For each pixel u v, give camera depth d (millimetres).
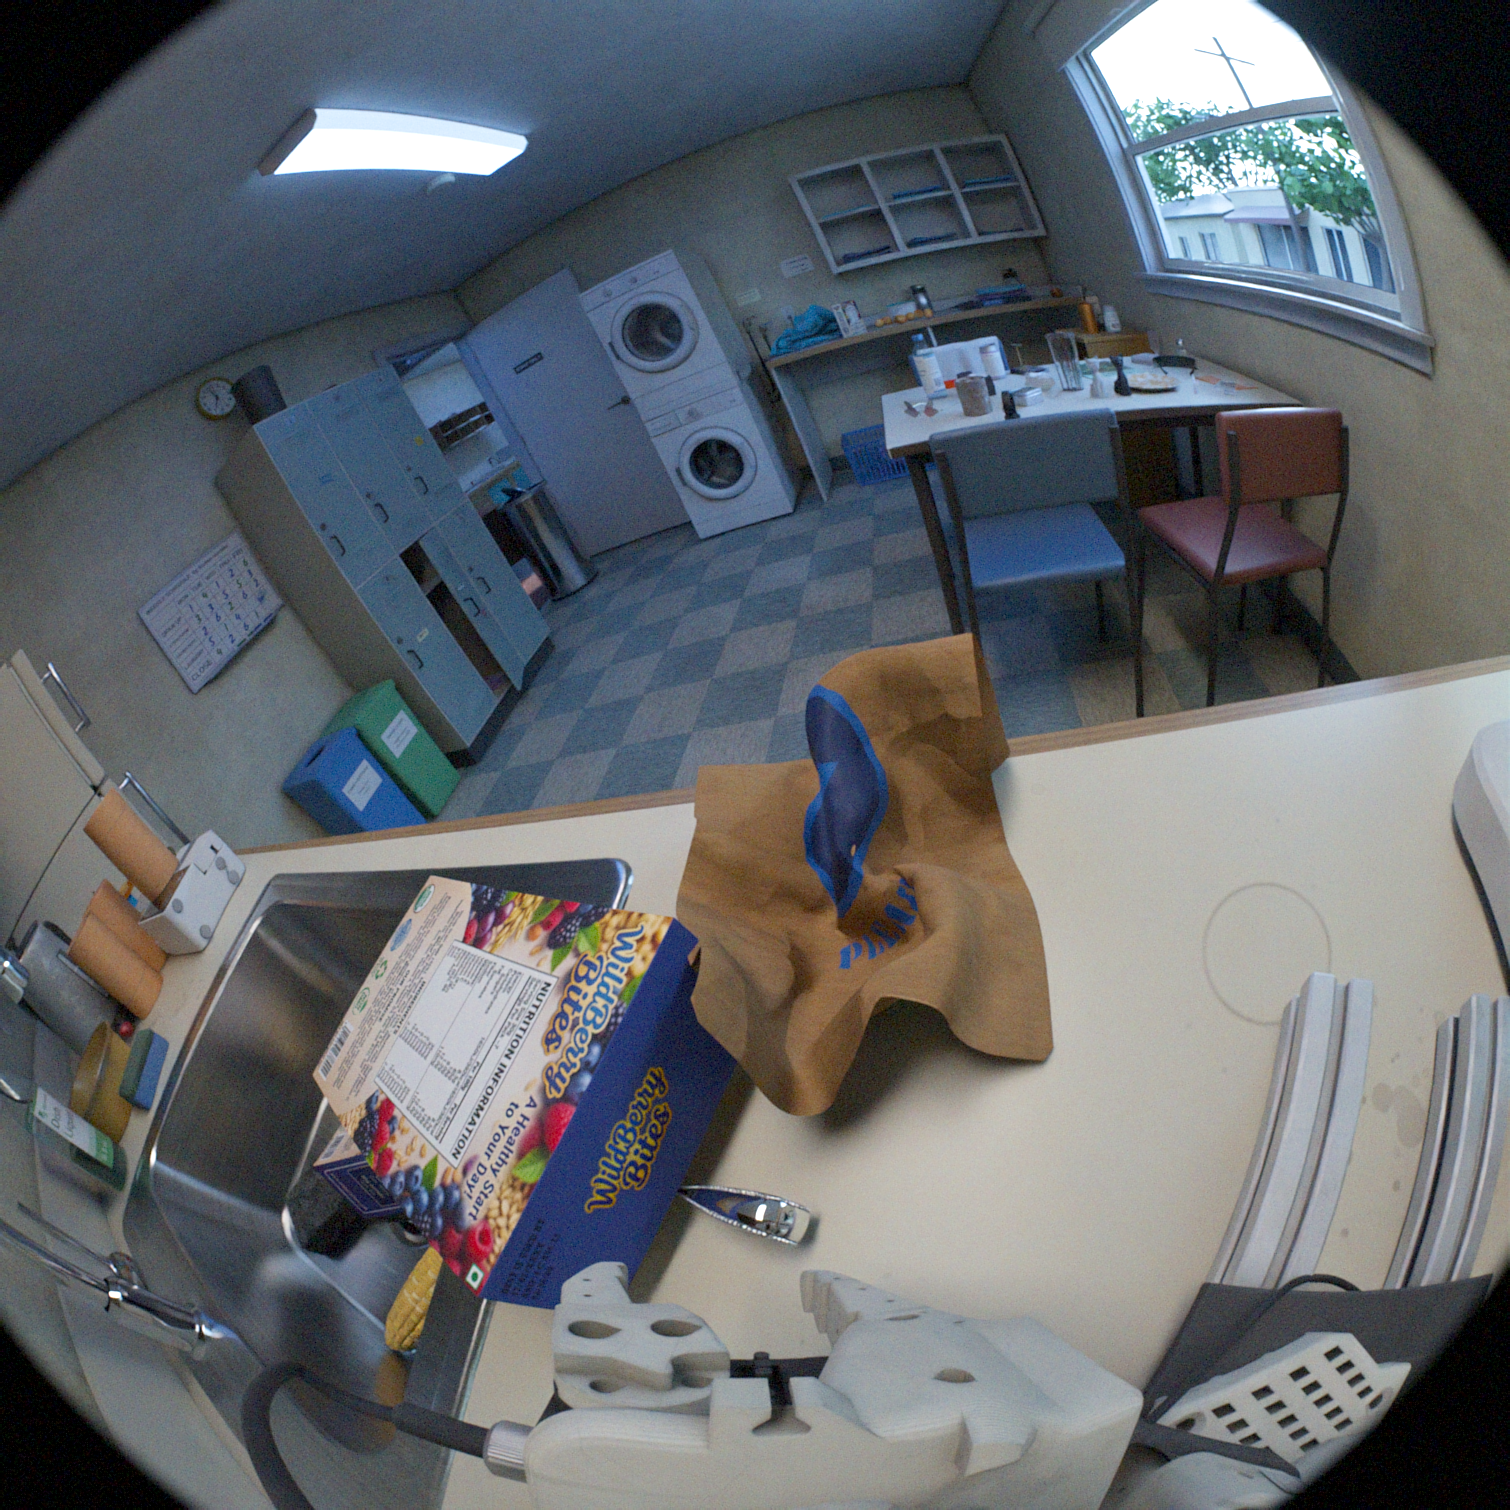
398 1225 360
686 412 2966
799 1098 178
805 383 3239
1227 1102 128
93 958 412
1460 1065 58
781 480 3208
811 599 2449
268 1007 477
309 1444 83
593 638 3080
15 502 744
